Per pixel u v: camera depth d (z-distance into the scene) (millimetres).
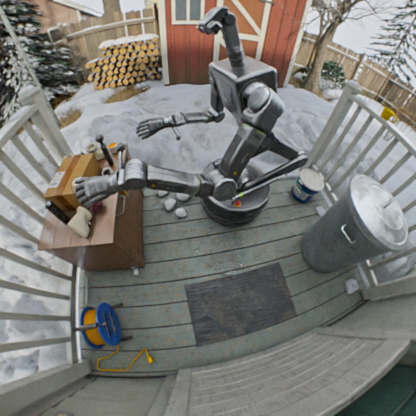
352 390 215
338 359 396
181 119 824
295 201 1423
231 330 866
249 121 481
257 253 1152
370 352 328
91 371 626
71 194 578
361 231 625
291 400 285
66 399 343
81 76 3160
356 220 647
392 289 695
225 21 352
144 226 1219
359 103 795
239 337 846
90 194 443
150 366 714
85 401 363
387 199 623
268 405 297
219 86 661
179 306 936
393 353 250
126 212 875
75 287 828
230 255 1138
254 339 838
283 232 1250
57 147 806
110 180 444
